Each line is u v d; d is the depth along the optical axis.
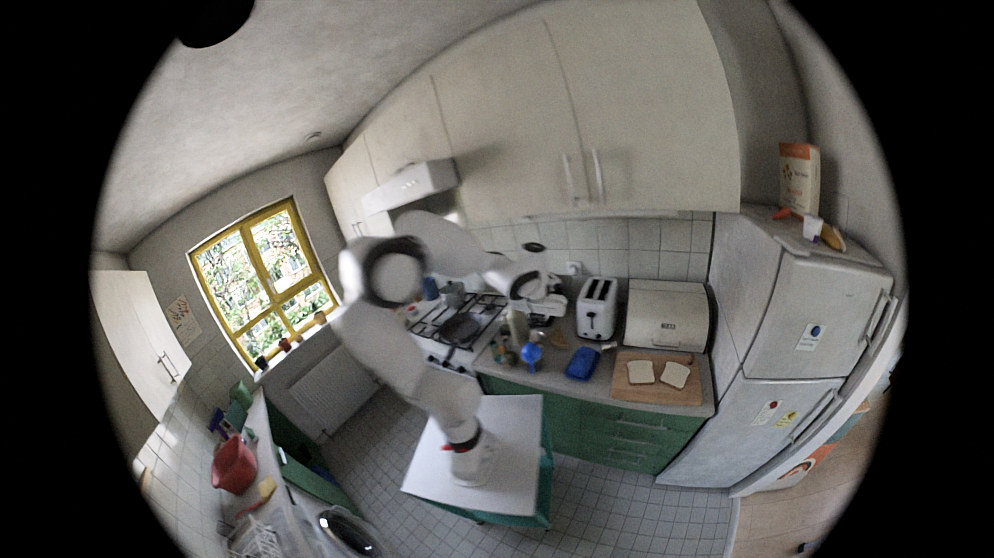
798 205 0.275
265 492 0.384
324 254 1.674
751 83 0.245
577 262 1.124
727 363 0.488
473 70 0.573
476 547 0.783
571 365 0.802
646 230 0.864
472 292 1.614
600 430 0.835
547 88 0.520
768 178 0.412
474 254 0.456
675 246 0.819
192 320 0.638
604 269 1.073
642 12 0.222
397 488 1.186
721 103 0.277
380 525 0.900
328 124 1.097
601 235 0.995
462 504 0.485
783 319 0.244
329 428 1.568
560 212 0.738
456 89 0.643
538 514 0.500
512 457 0.606
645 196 0.562
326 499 0.722
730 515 0.396
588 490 0.984
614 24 0.293
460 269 0.450
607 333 0.891
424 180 0.772
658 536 0.552
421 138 0.838
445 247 0.401
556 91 0.515
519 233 1.223
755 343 0.336
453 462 0.554
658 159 0.483
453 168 0.841
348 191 1.340
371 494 1.126
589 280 1.031
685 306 0.718
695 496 0.644
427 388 0.464
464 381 0.468
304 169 1.367
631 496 0.847
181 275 0.546
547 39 0.412
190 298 0.629
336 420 1.645
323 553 0.300
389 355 0.358
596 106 0.489
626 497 0.854
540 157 0.667
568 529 0.795
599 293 0.916
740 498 0.437
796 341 0.225
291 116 0.726
